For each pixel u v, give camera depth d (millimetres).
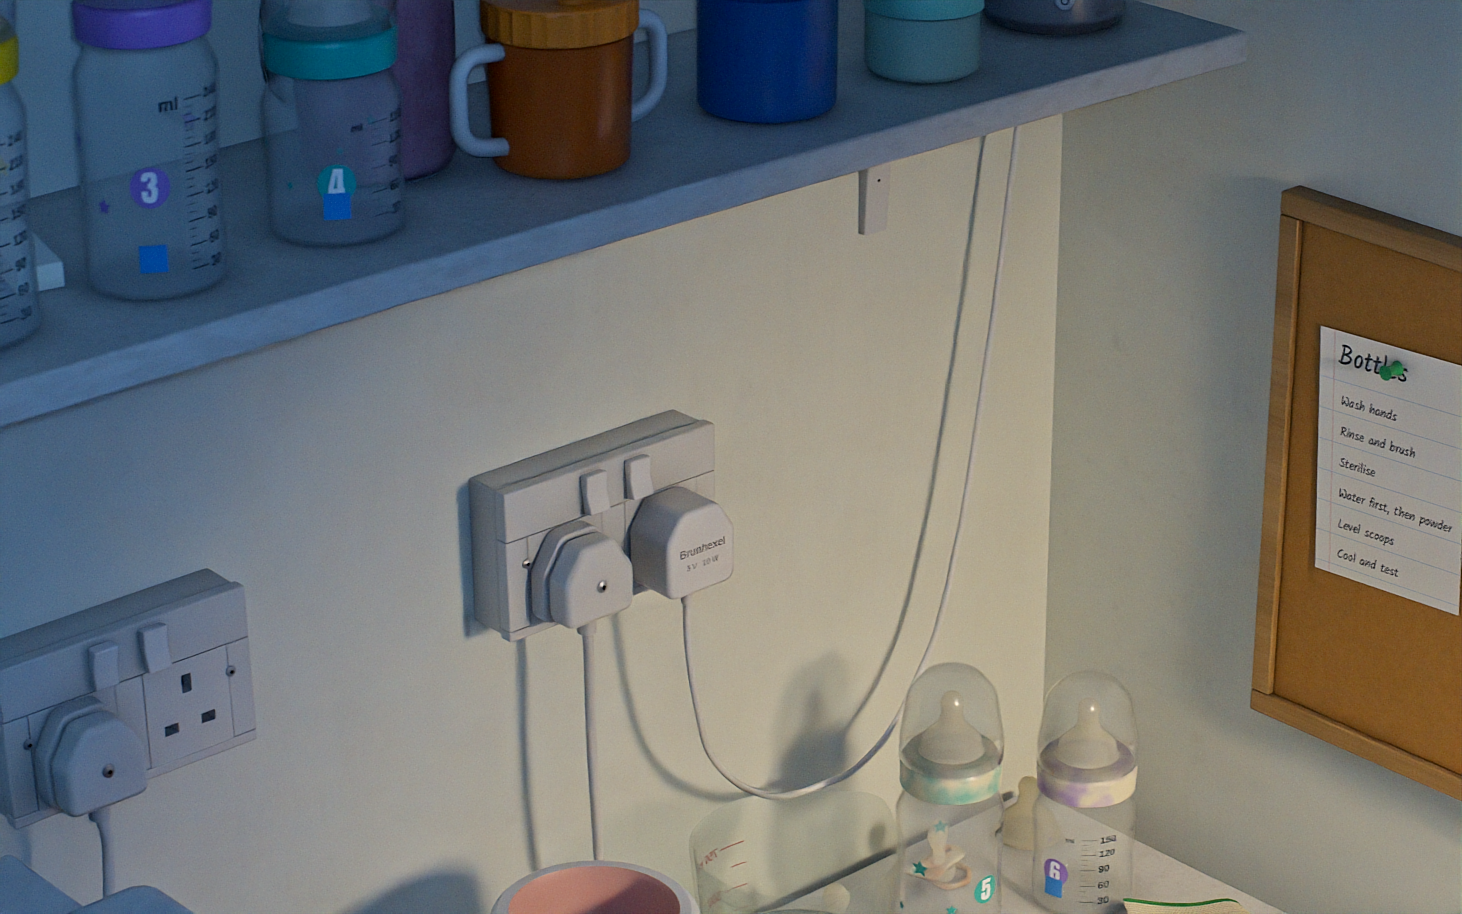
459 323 1699
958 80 1682
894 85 1670
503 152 1513
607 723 1862
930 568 2030
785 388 1892
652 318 1799
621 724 1871
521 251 1453
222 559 1626
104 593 1576
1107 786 1952
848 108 1632
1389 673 1912
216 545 1621
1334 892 2009
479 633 1770
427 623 1741
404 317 1670
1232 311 1944
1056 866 1974
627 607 1759
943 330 1976
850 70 1693
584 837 1874
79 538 1556
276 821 1699
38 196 1481
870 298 1922
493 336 1719
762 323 1863
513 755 1814
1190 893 2016
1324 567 1925
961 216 1959
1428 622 1881
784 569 1934
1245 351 1945
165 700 1581
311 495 1658
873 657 2015
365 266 1405
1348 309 1863
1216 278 1946
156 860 1646
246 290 1375
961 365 1997
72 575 1559
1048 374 2060
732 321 1845
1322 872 2012
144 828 1634
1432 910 1955
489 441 1737
